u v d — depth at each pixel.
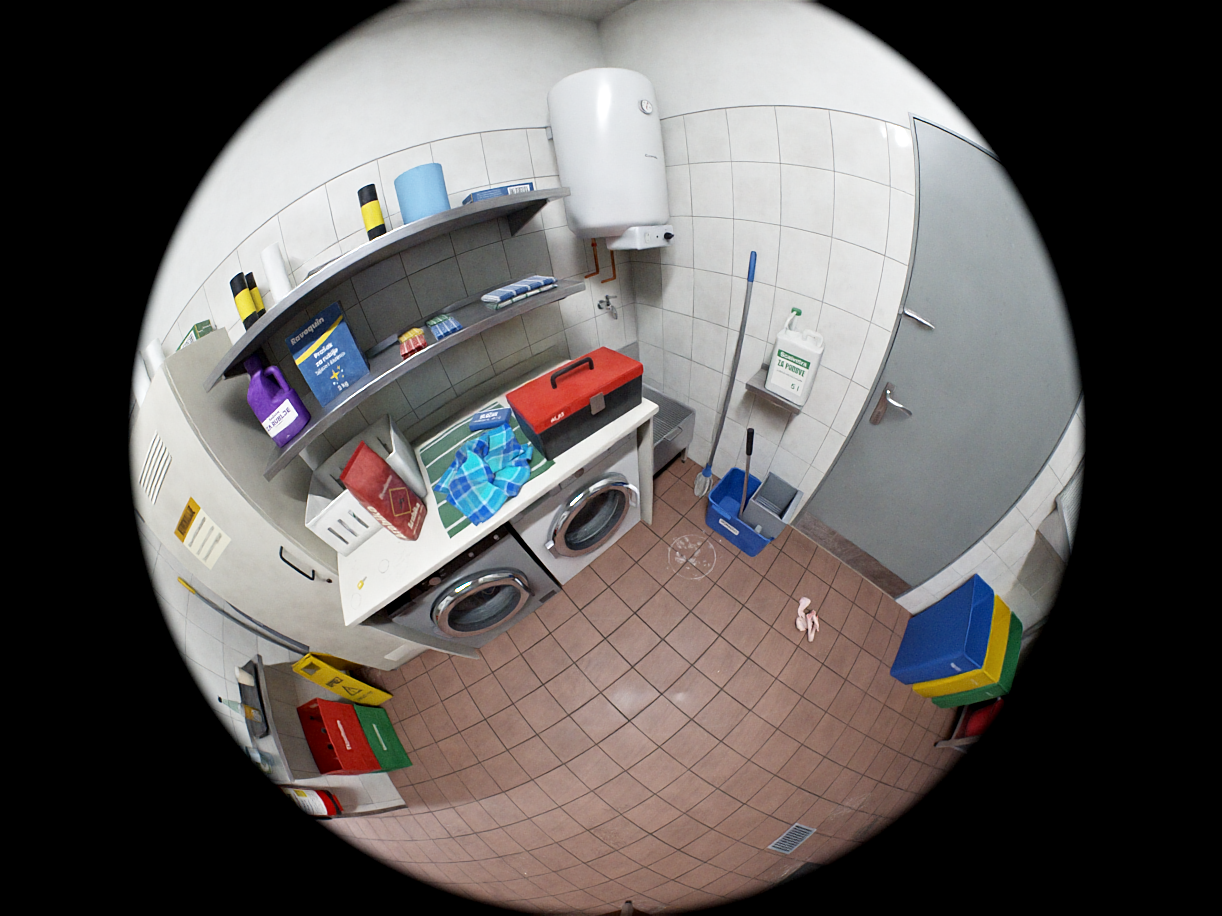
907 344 0.528
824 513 1.174
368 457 0.545
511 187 0.652
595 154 0.610
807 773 0.348
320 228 0.382
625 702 0.901
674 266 1.176
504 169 0.706
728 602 1.196
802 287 0.774
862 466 0.889
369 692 0.693
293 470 0.567
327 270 0.337
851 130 0.226
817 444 1.060
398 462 0.680
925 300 0.395
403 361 0.603
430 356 0.649
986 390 0.273
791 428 1.148
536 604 1.252
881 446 0.775
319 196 0.305
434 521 0.715
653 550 1.486
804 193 0.535
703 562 1.386
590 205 0.759
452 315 0.854
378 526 0.686
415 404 0.981
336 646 0.587
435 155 0.508
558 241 1.045
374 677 0.862
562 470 0.812
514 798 0.463
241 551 0.246
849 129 0.228
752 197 0.690
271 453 0.456
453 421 1.073
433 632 0.813
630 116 0.502
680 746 0.688
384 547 0.648
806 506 1.279
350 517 0.598
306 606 0.464
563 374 0.889
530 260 1.017
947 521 0.521
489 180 0.703
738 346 1.089
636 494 1.203
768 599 1.152
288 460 0.419
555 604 1.311
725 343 1.217
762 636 1.018
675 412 1.757
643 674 0.998
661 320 1.454
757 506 1.150
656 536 1.549
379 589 0.543
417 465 0.874
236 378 0.301
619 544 1.542
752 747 0.592
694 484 1.774
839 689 0.650
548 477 0.798
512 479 0.801
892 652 0.634
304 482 0.616
